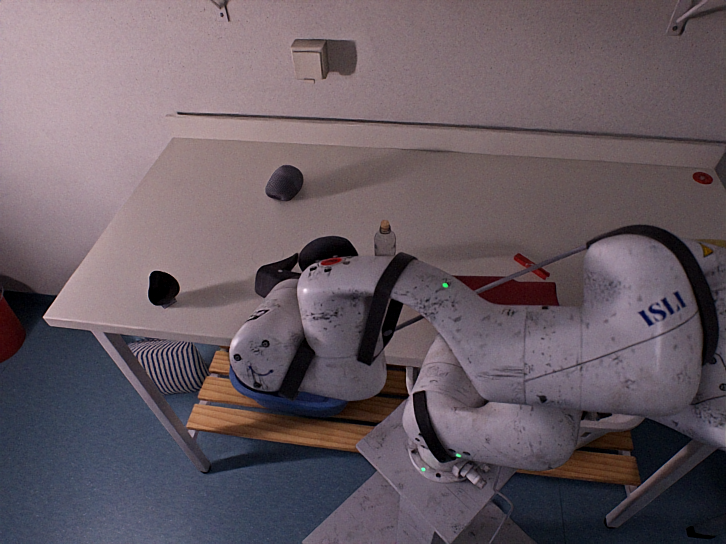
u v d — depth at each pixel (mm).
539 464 500
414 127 1137
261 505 1453
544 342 375
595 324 369
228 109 1208
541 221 994
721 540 1340
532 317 392
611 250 379
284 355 458
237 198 1075
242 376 472
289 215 1031
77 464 1550
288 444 1579
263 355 459
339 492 1472
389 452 835
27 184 1508
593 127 1104
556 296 851
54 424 1646
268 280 619
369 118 1171
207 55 1110
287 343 458
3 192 1551
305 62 1038
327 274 433
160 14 1053
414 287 403
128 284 913
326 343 444
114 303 882
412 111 1142
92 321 856
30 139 1369
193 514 1440
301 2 995
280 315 483
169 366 1579
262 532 1402
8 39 1145
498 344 387
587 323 371
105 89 1214
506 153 1149
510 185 1076
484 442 516
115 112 1261
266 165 1156
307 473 1514
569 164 1123
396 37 1020
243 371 469
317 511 1437
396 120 1165
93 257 965
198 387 1686
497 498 1445
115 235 1007
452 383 571
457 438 536
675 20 912
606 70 1006
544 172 1105
